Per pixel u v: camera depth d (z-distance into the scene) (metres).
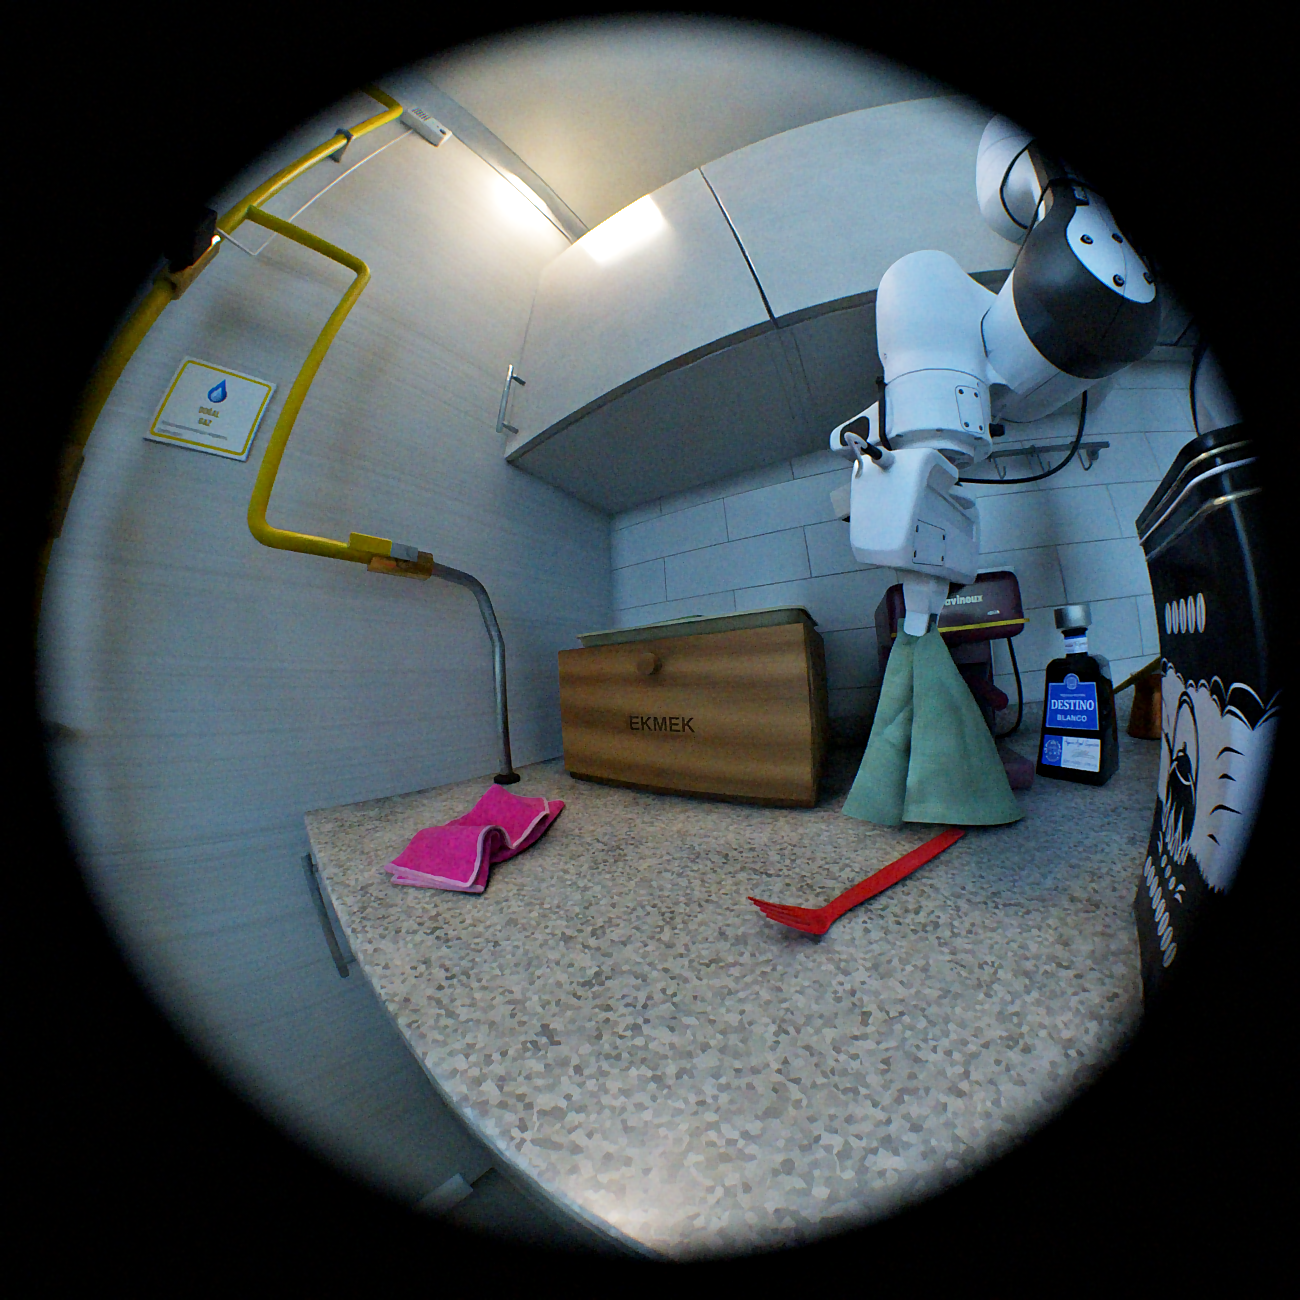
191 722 0.162
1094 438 0.278
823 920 0.141
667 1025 0.091
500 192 0.468
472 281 0.458
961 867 0.151
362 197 0.211
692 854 0.243
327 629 0.307
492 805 0.278
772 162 0.284
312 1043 0.138
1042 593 0.357
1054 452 0.329
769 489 0.619
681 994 0.108
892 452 0.161
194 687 0.170
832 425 0.489
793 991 0.100
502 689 0.458
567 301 0.521
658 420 0.492
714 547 0.675
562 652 0.479
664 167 0.520
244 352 0.173
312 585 0.292
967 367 0.142
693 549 0.700
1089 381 0.090
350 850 0.201
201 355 0.128
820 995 0.095
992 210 0.095
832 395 0.418
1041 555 0.357
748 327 0.315
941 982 0.079
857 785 0.237
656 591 0.741
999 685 0.393
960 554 0.208
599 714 0.436
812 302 0.272
